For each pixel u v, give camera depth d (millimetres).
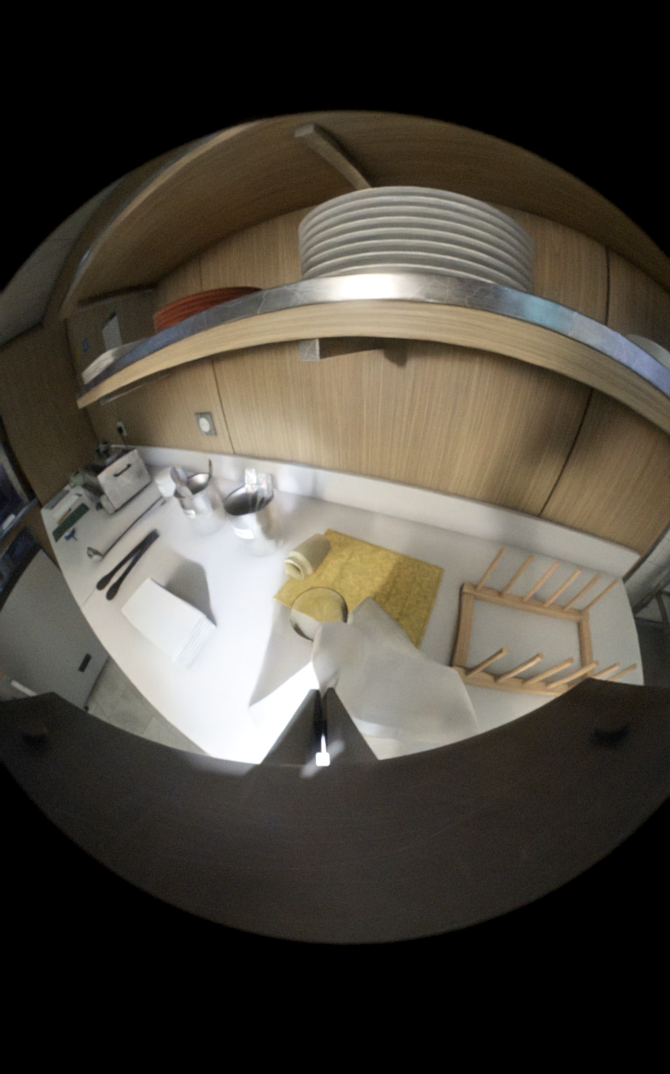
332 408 523
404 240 97
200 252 285
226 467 769
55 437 792
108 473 626
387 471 585
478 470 490
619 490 343
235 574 516
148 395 688
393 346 386
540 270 172
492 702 305
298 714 72
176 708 293
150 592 404
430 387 416
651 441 236
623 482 328
